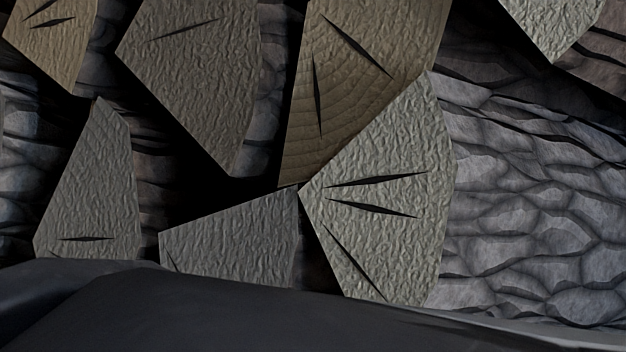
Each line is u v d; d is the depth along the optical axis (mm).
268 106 405
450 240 343
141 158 441
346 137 386
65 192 460
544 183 372
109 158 446
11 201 492
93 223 447
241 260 394
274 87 406
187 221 448
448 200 341
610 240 403
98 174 449
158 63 433
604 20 326
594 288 400
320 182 374
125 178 439
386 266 353
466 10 373
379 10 385
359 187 364
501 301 366
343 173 368
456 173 340
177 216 445
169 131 456
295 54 414
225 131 407
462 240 347
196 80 420
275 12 412
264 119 404
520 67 398
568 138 397
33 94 504
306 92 399
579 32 327
